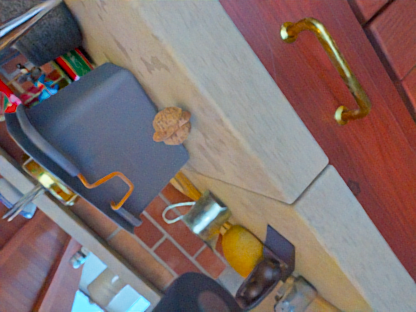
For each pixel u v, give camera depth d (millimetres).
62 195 521
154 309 59
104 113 326
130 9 207
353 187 331
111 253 834
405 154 359
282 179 250
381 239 297
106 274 880
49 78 476
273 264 429
